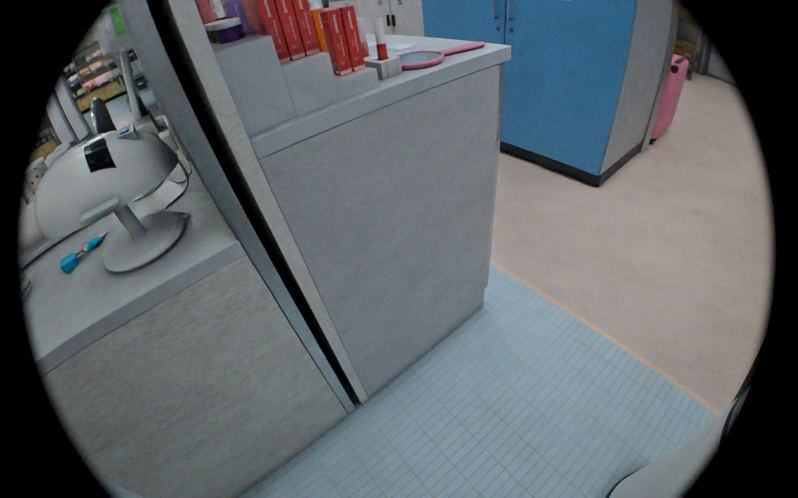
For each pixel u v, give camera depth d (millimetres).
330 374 859
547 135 1761
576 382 1005
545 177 1857
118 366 480
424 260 868
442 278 972
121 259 503
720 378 907
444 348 1164
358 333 843
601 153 1563
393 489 861
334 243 645
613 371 1008
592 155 1608
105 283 489
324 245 632
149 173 452
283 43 453
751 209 1436
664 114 1821
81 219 386
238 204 490
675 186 1651
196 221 583
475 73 655
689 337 1037
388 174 645
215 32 447
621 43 1225
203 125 613
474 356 1126
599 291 1243
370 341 897
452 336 1195
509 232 1560
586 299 1226
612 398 947
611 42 1255
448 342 1179
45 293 495
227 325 583
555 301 1242
